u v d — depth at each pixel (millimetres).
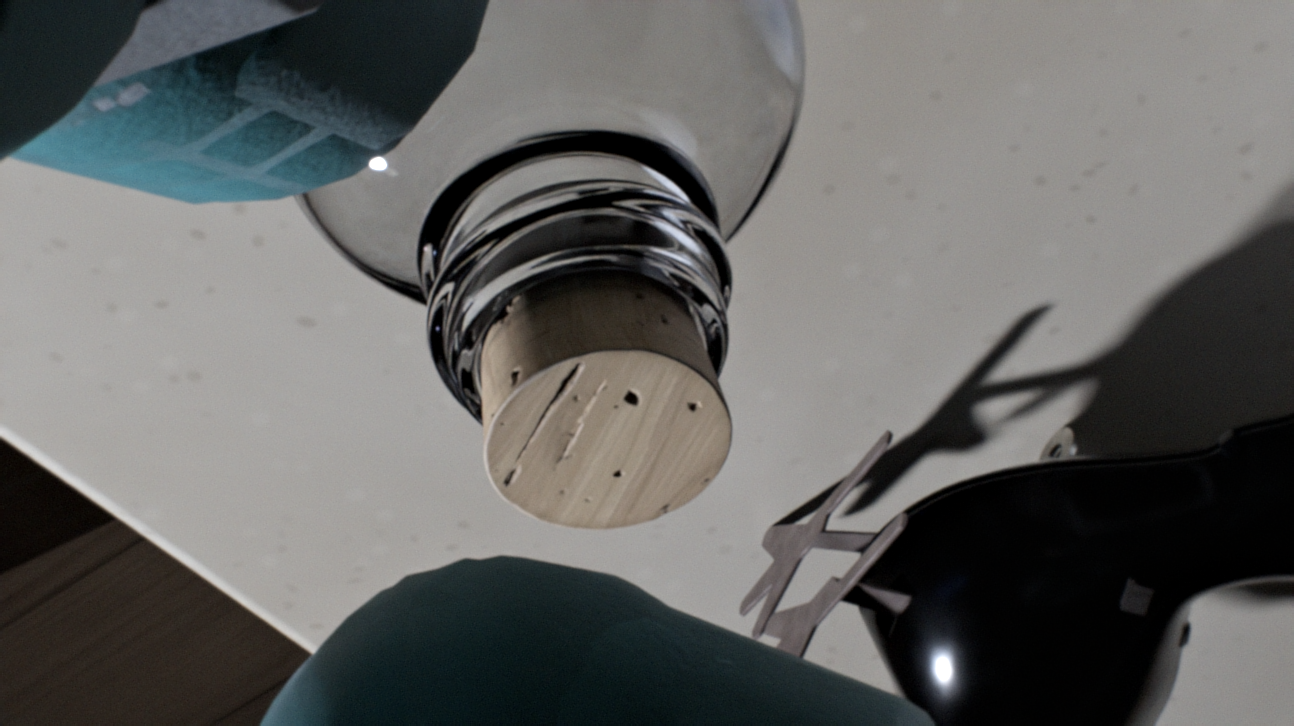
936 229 261
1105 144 256
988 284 268
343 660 93
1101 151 256
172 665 1417
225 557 280
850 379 275
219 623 1398
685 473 136
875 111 248
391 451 272
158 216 243
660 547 291
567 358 129
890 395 278
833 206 256
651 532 289
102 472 267
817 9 237
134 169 86
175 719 1453
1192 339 279
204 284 250
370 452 272
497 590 94
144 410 262
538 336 132
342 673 92
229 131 84
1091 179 259
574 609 93
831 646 310
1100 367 280
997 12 241
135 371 257
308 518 278
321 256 250
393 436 271
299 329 257
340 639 95
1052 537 252
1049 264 267
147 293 250
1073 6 242
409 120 96
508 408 130
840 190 255
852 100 246
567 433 133
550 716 89
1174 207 264
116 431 263
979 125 251
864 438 283
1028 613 253
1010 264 266
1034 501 254
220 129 83
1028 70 247
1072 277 269
